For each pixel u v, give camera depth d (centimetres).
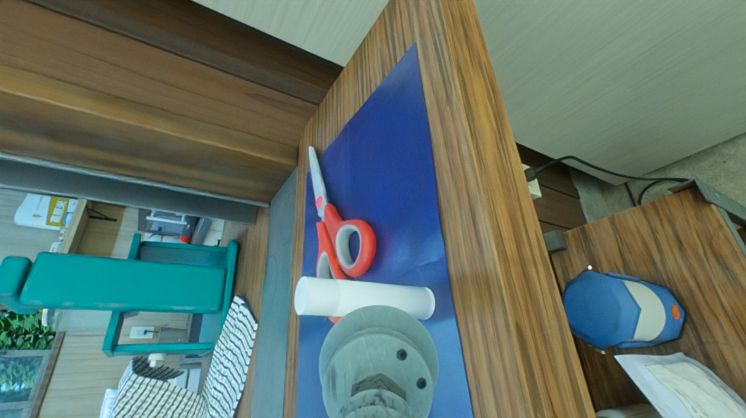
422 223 19.2
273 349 37.2
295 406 29.4
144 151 39.3
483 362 14.3
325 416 24.5
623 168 79.7
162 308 56.3
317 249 32.0
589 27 45.2
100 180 48.9
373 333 8.2
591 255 58.7
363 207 25.9
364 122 28.8
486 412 13.7
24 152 38.2
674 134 68.4
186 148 39.2
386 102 26.1
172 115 37.7
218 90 44.0
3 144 36.8
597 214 89.4
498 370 13.6
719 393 38.7
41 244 210.6
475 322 15.0
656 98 58.5
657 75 53.6
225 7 40.0
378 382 7.1
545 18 43.6
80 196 46.9
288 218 42.2
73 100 33.0
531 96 56.3
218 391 49.6
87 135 36.2
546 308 15.0
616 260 55.3
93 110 33.6
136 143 37.9
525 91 55.2
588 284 43.0
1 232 203.2
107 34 39.2
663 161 77.8
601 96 57.3
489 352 14.1
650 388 36.4
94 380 198.4
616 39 47.1
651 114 62.3
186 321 234.3
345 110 33.2
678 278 48.3
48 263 50.9
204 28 46.9
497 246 15.1
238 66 46.6
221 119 42.5
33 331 3484.2
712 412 35.9
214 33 47.5
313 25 42.7
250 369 43.9
